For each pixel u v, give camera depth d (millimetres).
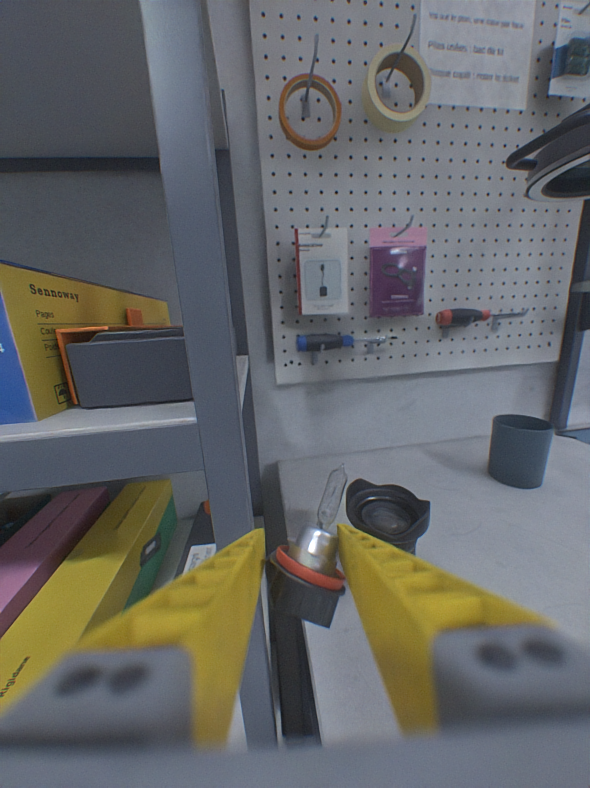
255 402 536
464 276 518
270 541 613
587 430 611
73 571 327
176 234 139
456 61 434
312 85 395
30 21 218
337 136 436
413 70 400
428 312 524
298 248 437
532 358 579
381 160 453
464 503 404
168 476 545
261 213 464
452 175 474
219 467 170
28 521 420
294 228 458
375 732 183
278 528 608
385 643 60
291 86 385
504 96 456
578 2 439
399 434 597
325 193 452
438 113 448
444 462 520
